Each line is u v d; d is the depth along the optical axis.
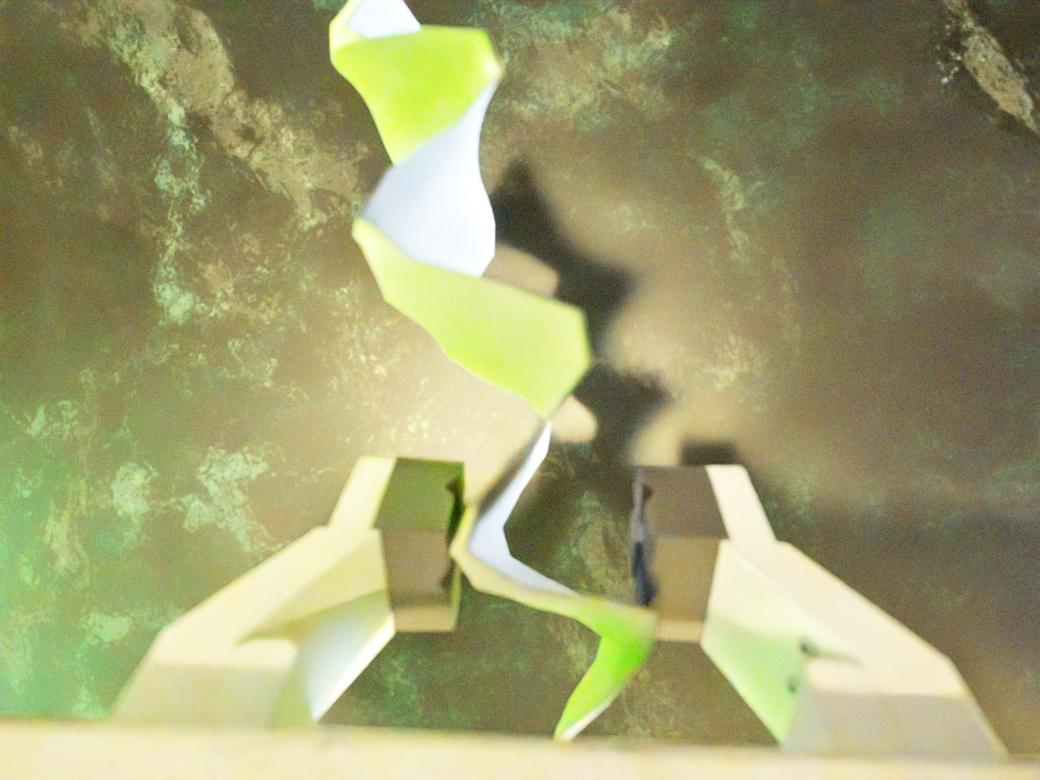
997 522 0.171
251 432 0.200
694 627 0.085
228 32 0.213
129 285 0.210
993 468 0.172
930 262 0.179
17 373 0.213
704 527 0.079
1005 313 0.175
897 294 0.179
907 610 0.172
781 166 0.186
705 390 0.184
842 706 0.057
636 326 0.188
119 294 0.210
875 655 0.062
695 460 0.182
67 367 0.210
